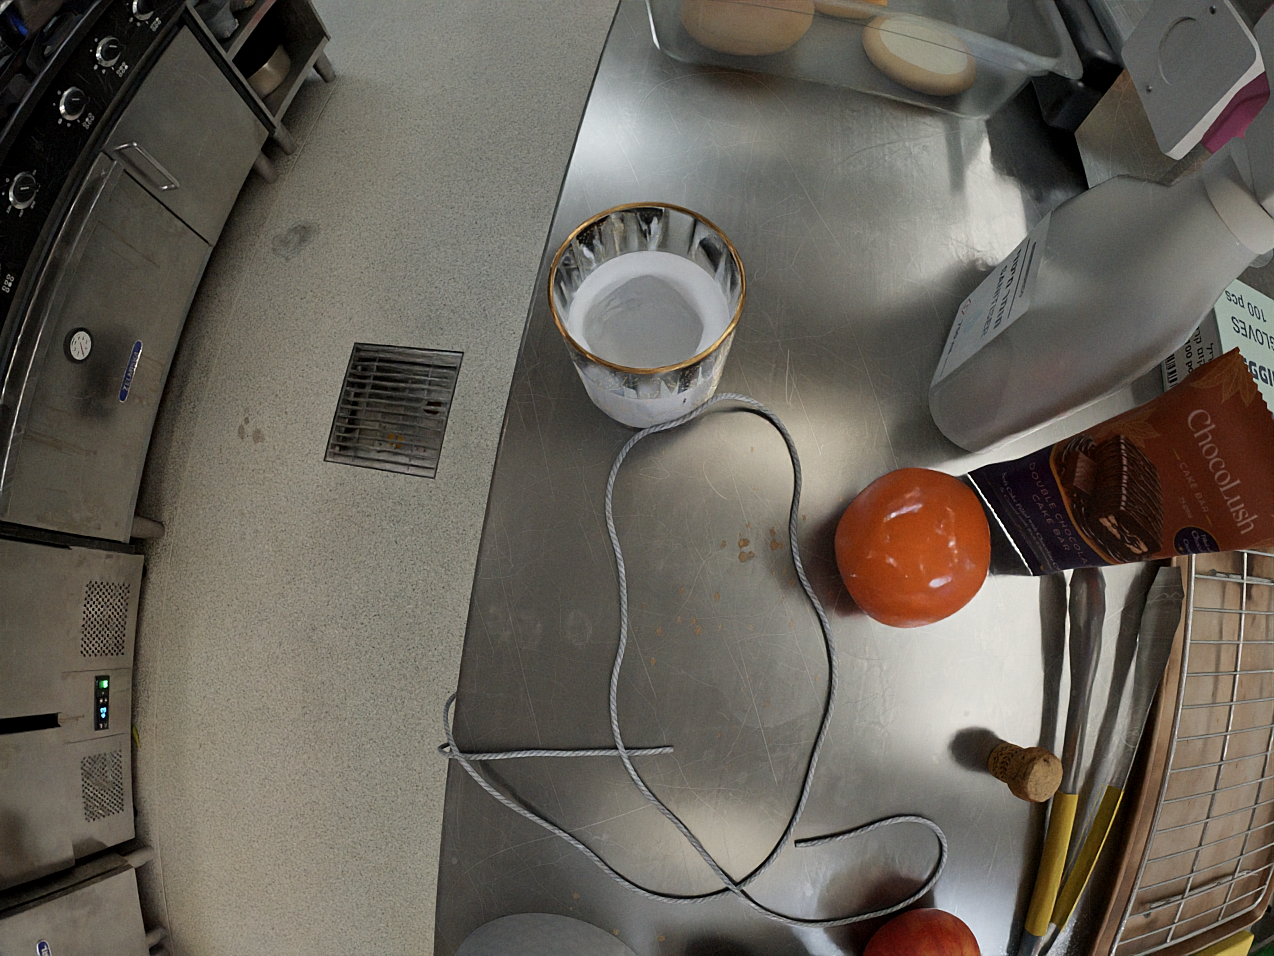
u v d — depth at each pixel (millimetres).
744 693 301
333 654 1177
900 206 355
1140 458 182
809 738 296
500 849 286
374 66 1505
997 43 393
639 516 320
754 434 327
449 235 1361
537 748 297
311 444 1271
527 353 338
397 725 1147
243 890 1055
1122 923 241
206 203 1119
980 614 306
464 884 281
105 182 754
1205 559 304
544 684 304
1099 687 294
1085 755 286
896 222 353
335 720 1148
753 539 316
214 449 1271
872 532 257
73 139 640
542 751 293
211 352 1323
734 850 284
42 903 564
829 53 384
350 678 1167
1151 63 179
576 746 297
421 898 1069
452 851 285
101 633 1008
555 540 318
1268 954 709
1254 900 239
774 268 346
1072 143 371
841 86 377
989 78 383
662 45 386
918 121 371
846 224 352
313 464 1262
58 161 624
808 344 337
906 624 261
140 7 631
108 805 947
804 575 309
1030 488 259
